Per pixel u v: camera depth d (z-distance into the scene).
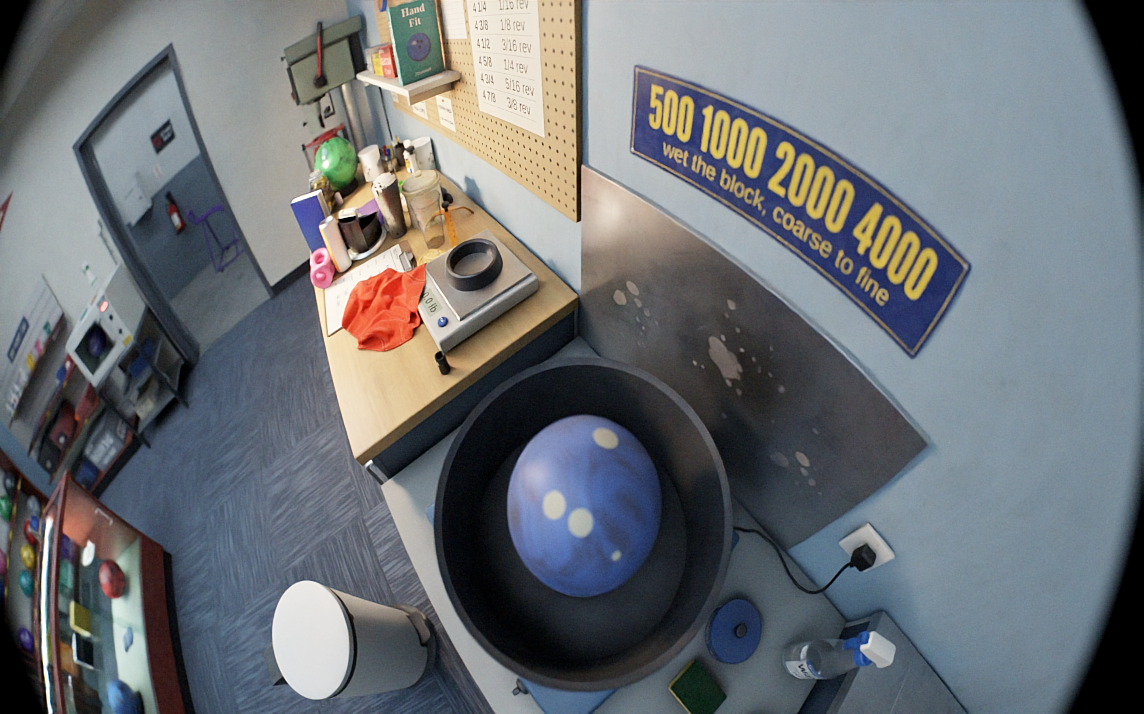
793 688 0.393
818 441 0.416
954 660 0.182
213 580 1.035
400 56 0.736
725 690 0.426
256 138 1.686
